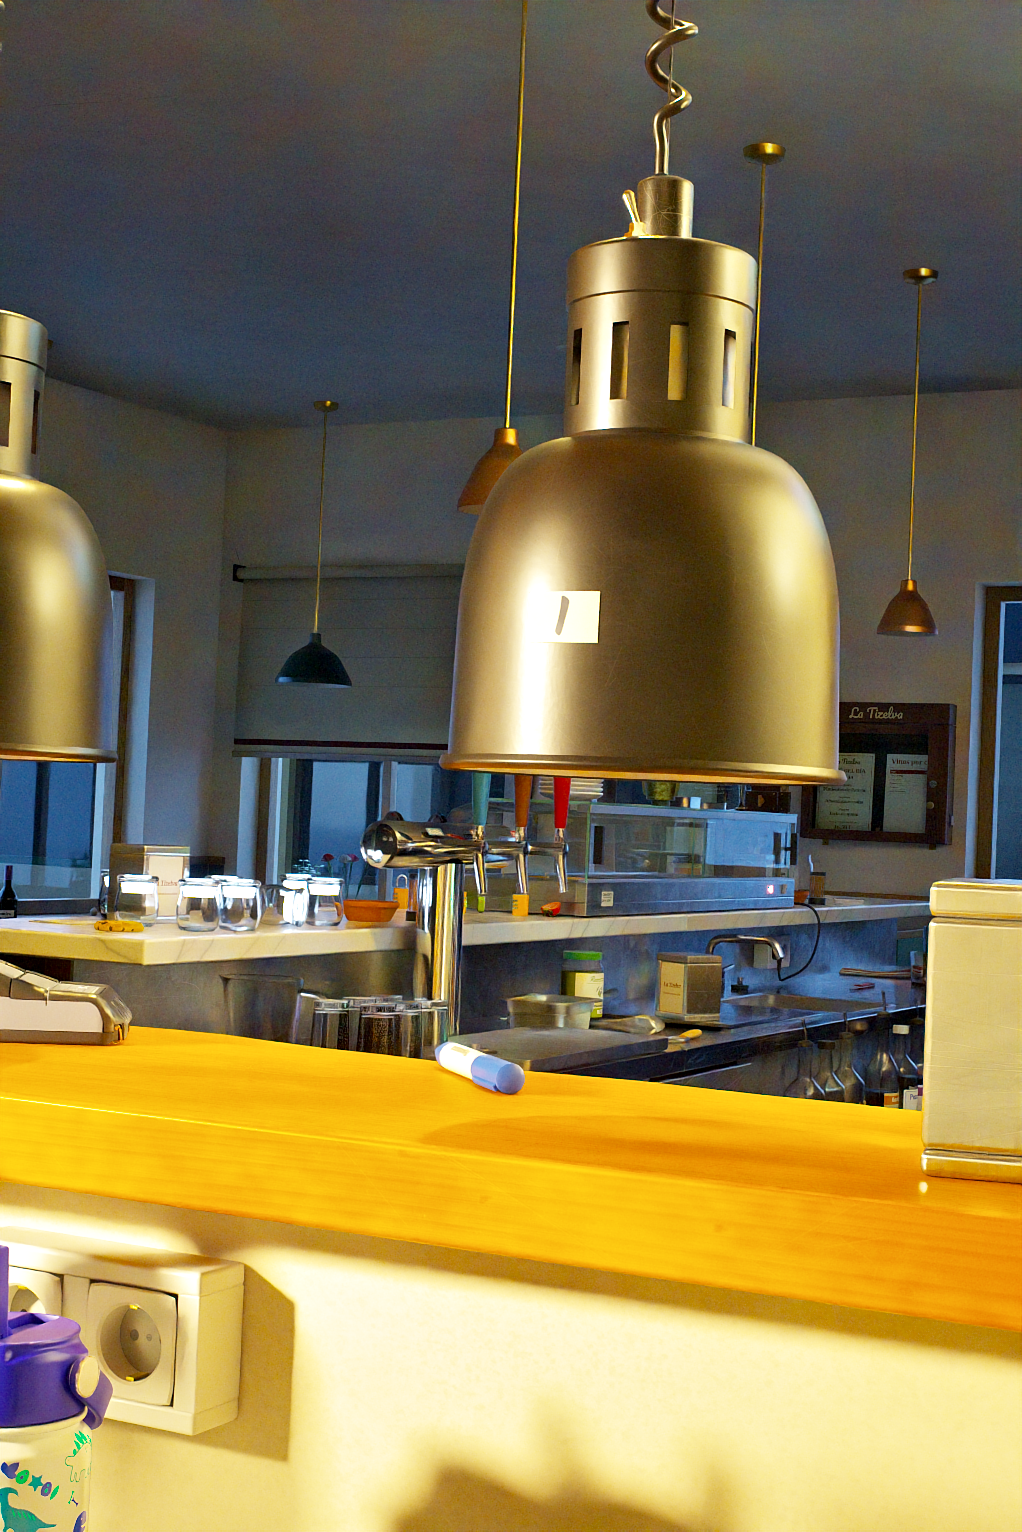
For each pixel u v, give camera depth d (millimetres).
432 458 8828
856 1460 988
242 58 4658
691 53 4512
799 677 1041
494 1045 3602
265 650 9126
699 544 1020
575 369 1136
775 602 1032
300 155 5332
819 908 5680
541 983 4607
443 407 8546
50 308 7113
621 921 4610
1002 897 945
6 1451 902
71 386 8397
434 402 8451
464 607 1083
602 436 1055
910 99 4736
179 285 6722
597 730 1014
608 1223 940
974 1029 946
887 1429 982
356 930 3687
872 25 4312
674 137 5068
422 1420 1092
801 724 1042
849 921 6317
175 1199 1046
